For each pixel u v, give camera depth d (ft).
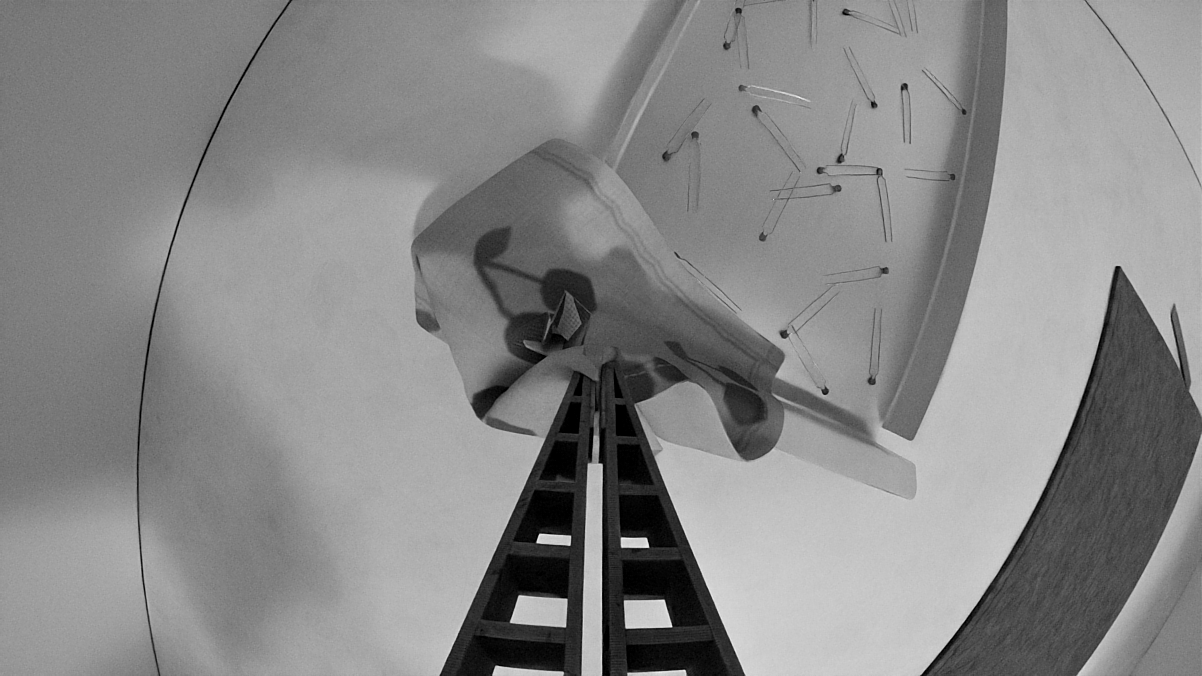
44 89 0.165
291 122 0.487
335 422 0.527
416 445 0.531
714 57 0.492
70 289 0.305
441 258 0.414
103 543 0.428
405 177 0.502
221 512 0.537
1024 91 0.501
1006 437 0.554
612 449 0.250
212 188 0.489
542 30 0.488
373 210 0.504
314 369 0.520
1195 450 0.587
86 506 0.385
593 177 0.428
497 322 0.391
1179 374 0.554
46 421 0.291
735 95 0.498
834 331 0.526
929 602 0.579
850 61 0.492
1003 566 0.577
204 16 0.333
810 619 0.570
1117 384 0.543
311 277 0.509
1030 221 0.523
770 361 0.519
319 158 0.494
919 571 0.570
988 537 0.572
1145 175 0.518
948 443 0.550
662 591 0.200
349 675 0.570
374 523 0.540
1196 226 0.533
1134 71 0.492
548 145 0.455
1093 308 0.540
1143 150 0.512
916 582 0.572
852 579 0.565
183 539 0.542
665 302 0.499
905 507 0.557
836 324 0.525
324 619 0.557
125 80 0.270
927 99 0.500
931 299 0.524
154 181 0.403
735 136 0.503
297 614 0.557
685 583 0.174
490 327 0.394
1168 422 0.565
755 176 0.508
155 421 0.520
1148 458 0.570
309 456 0.530
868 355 0.530
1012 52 0.494
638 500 0.220
